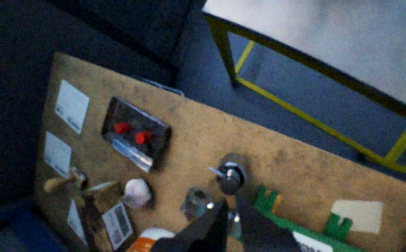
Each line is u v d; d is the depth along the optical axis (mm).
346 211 170
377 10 204
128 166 278
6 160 381
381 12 202
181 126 240
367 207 163
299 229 154
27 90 380
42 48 378
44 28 365
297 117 948
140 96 264
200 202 177
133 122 267
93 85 305
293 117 956
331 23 226
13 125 374
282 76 971
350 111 848
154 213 262
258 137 205
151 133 255
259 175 205
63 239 370
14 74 342
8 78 334
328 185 177
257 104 1027
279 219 164
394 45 199
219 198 223
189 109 235
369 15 208
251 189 209
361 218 165
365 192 164
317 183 182
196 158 234
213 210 90
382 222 158
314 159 183
